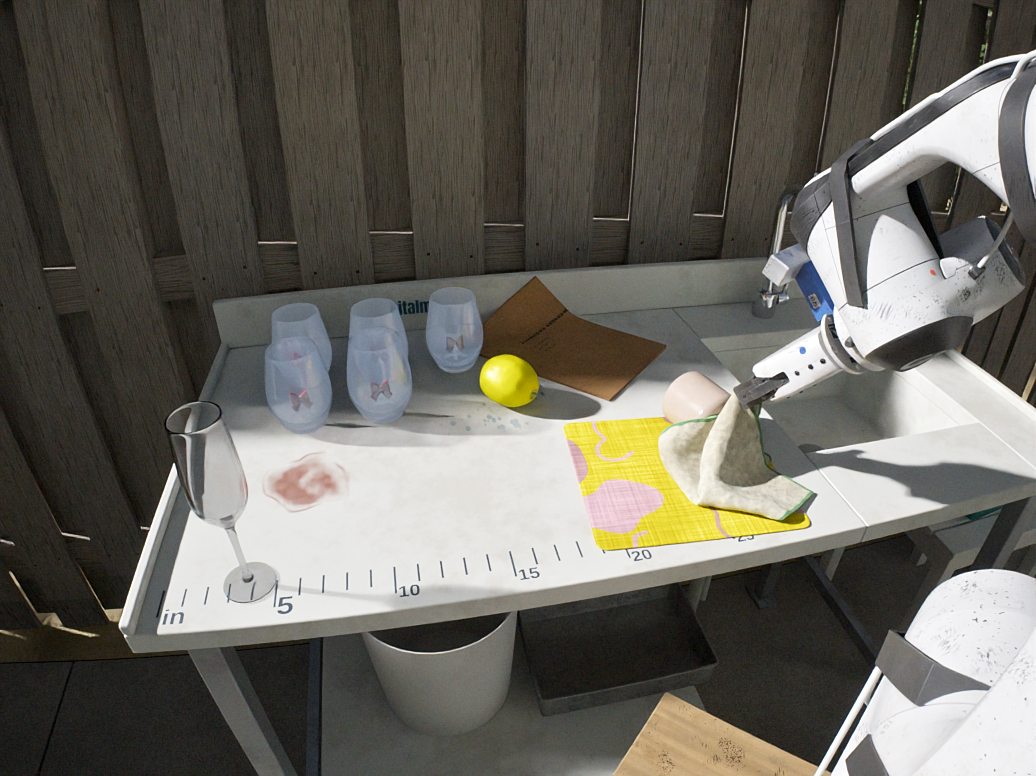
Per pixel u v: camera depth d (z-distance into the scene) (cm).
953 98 34.7
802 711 144.7
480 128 114.8
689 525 73.4
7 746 127.8
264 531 72.4
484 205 128.4
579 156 121.1
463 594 65.2
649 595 140.1
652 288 121.2
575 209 126.5
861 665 154.8
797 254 65.0
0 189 100.3
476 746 111.2
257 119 110.9
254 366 105.2
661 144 122.8
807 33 115.8
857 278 47.9
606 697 116.5
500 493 78.7
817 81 127.3
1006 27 121.2
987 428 89.3
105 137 100.4
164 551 69.0
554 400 96.5
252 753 78.0
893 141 41.0
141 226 110.9
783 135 126.4
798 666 156.1
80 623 157.2
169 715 141.8
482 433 89.3
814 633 164.8
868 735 27.9
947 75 125.3
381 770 106.5
